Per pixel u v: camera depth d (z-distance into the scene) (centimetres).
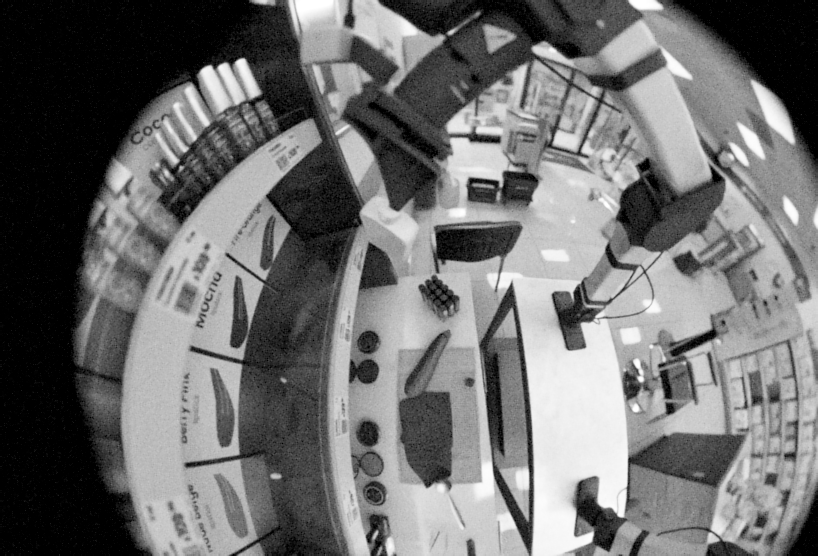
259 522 9.0
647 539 12.0
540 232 187.0
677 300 172.3
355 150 48.7
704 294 189.3
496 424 100.5
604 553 73.0
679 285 184.4
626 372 132.9
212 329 11.2
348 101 5.3
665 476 62.1
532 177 177.1
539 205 208.0
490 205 200.2
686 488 42.9
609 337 48.3
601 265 26.4
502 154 273.4
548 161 279.2
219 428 9.9
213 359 11.1
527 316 49.4
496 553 28.9
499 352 105.1
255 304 18.9
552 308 50.6
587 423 39.8
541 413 40.7
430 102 7.4
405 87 6.2
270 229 20.1
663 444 95.0
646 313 158.7
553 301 51.5
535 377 43.8
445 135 11.0
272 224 20.3
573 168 282.6
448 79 5.8
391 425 40.6
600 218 213.7
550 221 196.5
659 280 180.8
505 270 164.4
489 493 35.7
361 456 37.2
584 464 36.0
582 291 35.2
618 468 34.9
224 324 13.2
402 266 135.8
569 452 37.3
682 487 46.0
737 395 93.1
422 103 7.3
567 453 37.2
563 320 47.5
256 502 10.5
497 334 142.7
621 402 41.5
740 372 93.4
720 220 212.2
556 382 43.4
